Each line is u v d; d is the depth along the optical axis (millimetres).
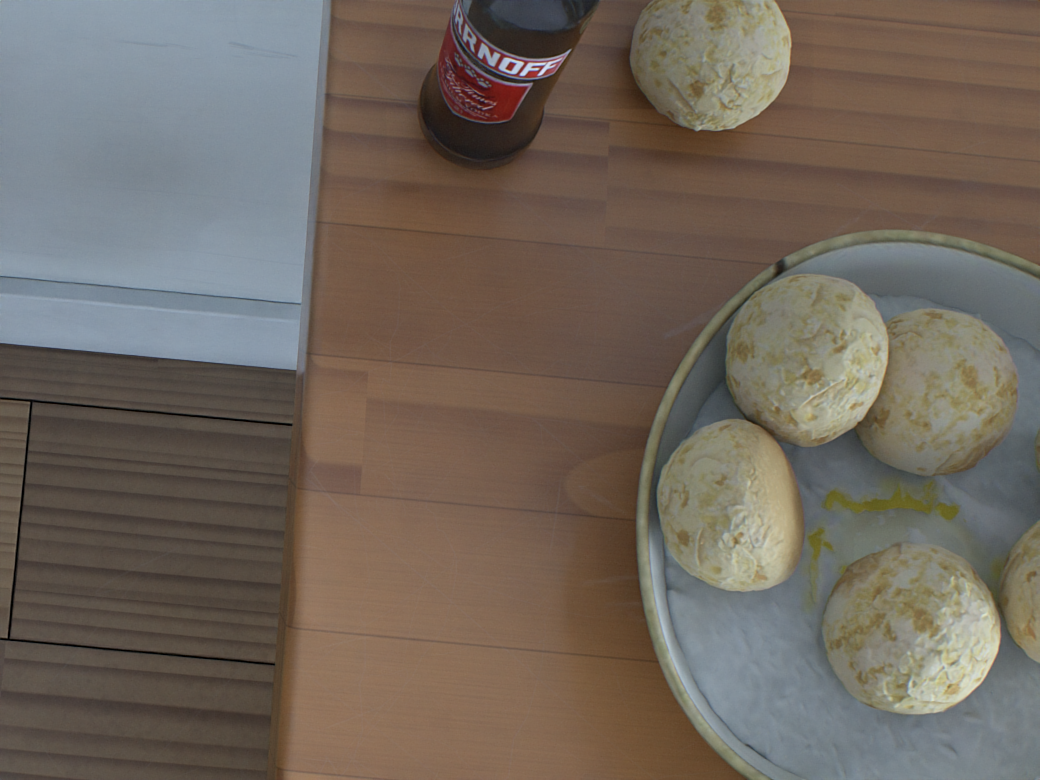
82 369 1695
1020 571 823
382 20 941
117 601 1661
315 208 932
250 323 1618
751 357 833
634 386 911
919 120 934
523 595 893
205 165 1425
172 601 1661
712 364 867
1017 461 868
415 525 899
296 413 932
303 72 1303
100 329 1654
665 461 860
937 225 925
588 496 902
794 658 853
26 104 1370
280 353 1665
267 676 1651
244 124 1369
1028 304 871
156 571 1666
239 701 1647
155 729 1643
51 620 1658
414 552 897
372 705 885
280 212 1478
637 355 913
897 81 937
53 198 1489
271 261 1551
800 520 831
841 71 938
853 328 822
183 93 1339
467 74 864
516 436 906
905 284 880
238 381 1694
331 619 891
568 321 916
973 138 932
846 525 863
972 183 929
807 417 828
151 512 1674
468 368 912
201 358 1689
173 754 1639
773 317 830
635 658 889
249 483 1679
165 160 1423
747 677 852
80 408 1689
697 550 824
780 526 818
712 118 912
